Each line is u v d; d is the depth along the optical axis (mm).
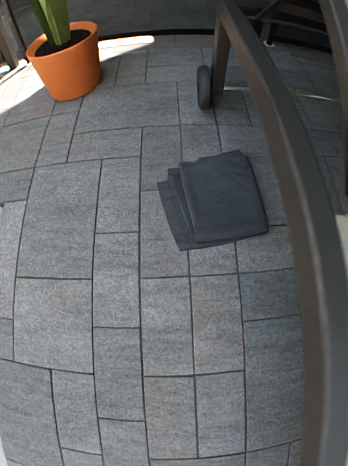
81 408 414
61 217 569
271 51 837
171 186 590
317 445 136
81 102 715
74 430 392
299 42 817
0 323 473
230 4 377
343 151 645
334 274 185
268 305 495
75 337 471
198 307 497
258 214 543
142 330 480
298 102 716
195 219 539
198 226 531
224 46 496
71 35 603
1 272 519
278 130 246
